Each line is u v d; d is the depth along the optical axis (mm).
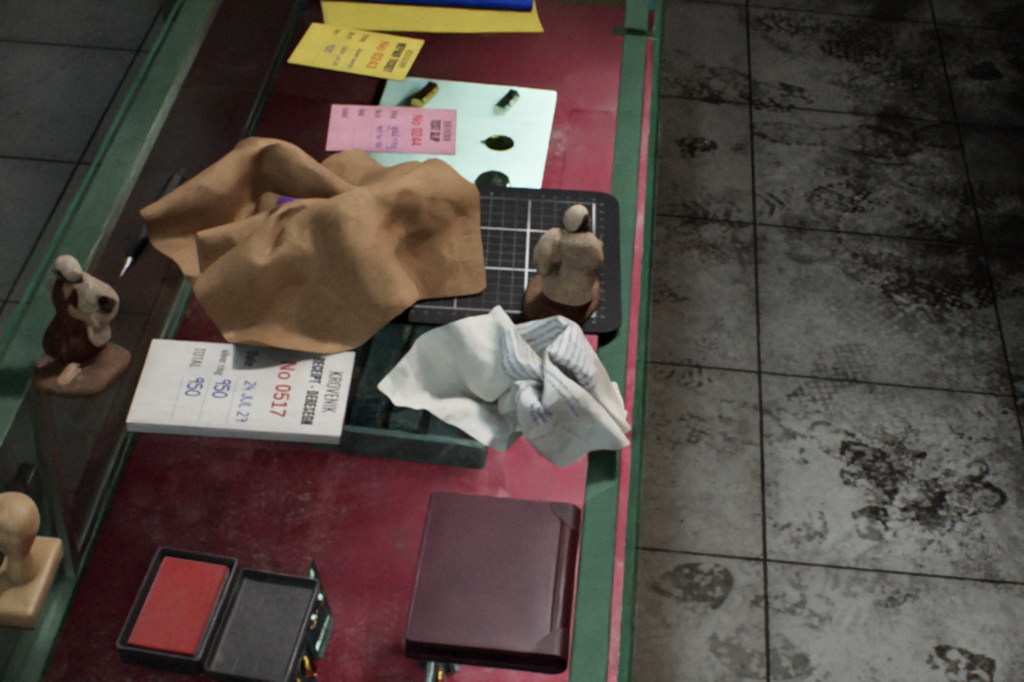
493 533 1011
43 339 1113
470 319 1113
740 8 3514
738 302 2739
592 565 1031
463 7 1545
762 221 2919
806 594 2255
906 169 3072
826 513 2376
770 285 2779
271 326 1171
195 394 1107
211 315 1170
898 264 2843
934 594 2266
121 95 3130
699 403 2543
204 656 936
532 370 1086
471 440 1389
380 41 1486
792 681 2139
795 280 2793
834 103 3238
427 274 1200
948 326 2720
